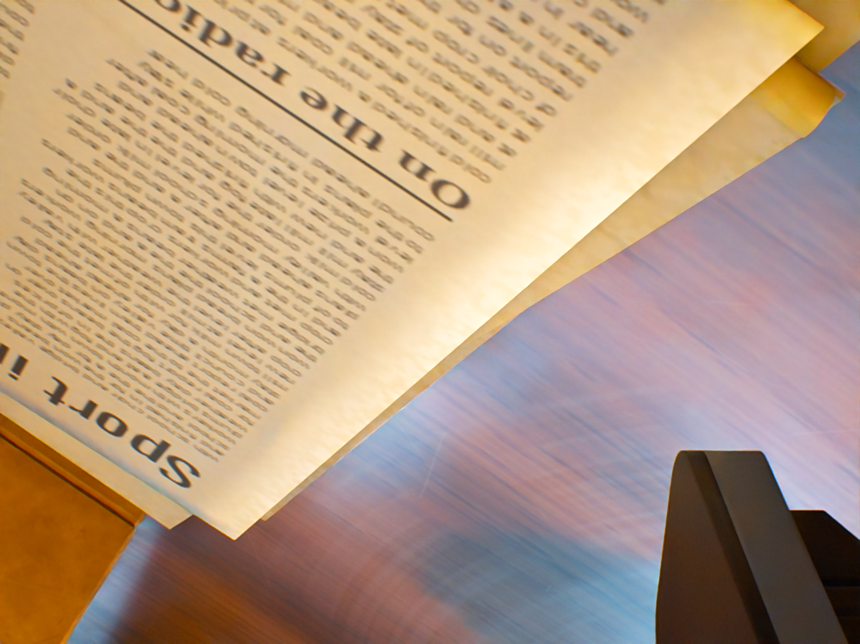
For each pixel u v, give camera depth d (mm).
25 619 416
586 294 278
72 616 420
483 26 203
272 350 287
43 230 291
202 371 305
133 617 502
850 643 158
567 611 371
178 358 305
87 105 255
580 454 318
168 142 253
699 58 191
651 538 330
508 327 296
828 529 173
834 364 264
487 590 381
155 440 337
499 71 208
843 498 291
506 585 375
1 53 254
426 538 374
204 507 351
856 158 228
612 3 191
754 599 156
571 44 199
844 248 242
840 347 260
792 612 154
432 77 214
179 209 266
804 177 235
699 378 282
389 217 242
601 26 194
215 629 479
